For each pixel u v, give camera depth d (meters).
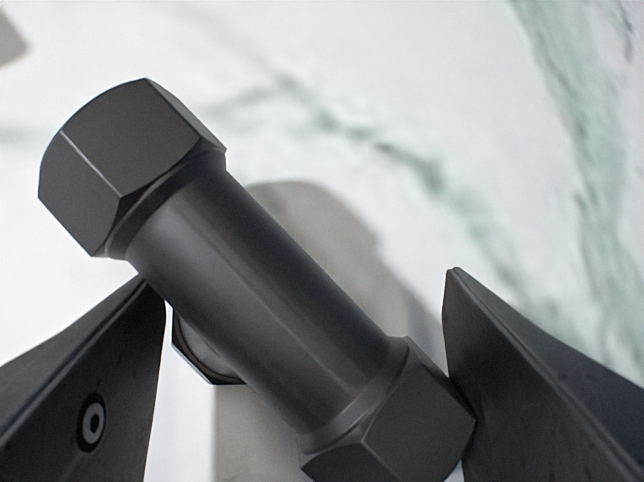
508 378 0.064
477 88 0.159
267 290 0.070
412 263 0.131
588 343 0.145
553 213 0.155
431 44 0.157
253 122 0.126
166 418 0.100
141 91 0.070
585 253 0.155
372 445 0.067
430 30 0.159
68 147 0.064
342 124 0.135
